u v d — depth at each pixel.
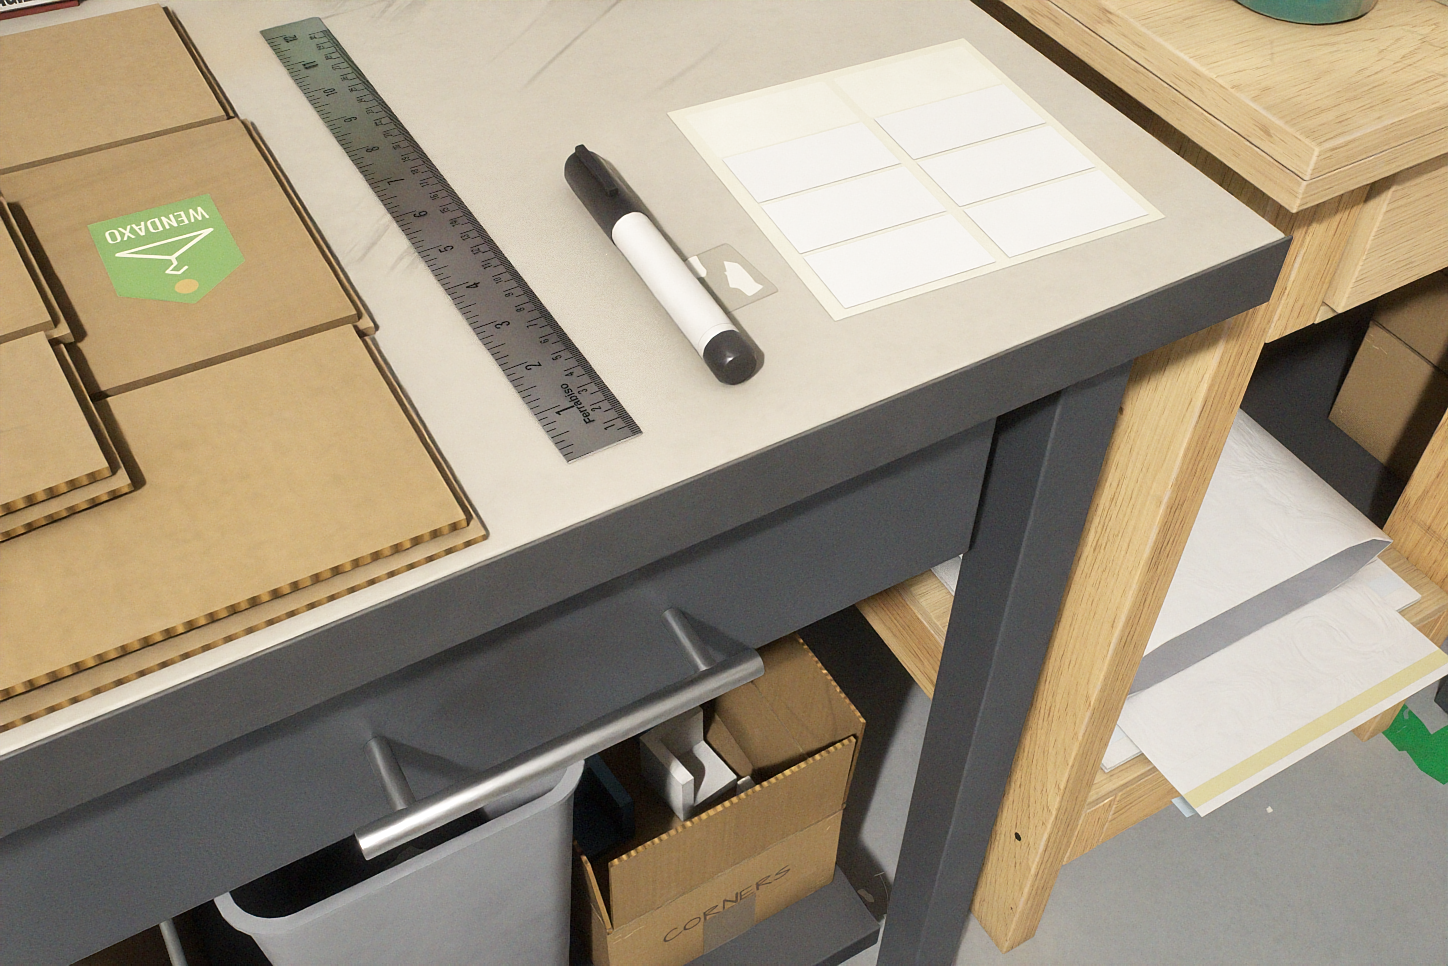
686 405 0.489
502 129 0.601
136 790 0.493
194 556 0.427
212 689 0.414
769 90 0.624
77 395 0.463
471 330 0.514
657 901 1.047
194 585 0.420
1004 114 0.613
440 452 0.472
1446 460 1.236
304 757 0.529
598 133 0.600
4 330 0.477
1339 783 1.429
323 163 0.582
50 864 0.496
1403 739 1.465
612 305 0.524
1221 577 1.198
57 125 0.580
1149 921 1.325
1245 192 0.701
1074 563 0.957
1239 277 0.558
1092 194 0.574
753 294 0.530
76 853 0.499
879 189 0.574
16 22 0.653
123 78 0.607
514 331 0.512
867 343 0.512
